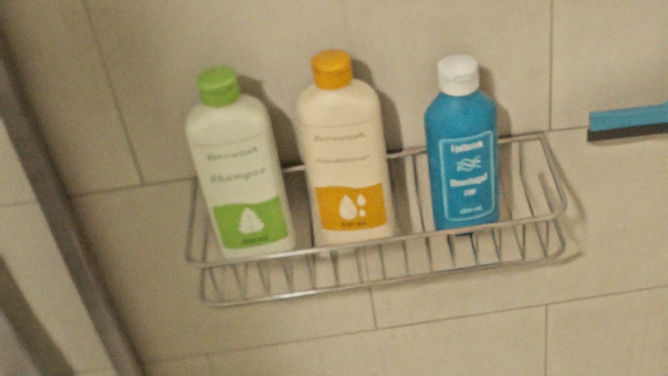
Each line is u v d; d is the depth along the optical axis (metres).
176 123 0.824
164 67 0.783
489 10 0.814
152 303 0.966
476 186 0.842
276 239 0.843
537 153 0.936
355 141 0.787
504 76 0.865
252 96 0.822
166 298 0.965
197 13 0.755
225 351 1.038
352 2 0.781
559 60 0.865
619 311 1.128
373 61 0.825
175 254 0.927
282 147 0.867
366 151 0.798
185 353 1.027
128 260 0.919
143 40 0.760
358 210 0.840
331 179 0.812
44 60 0.750
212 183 0.784
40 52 0.745
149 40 0.762
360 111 0.770
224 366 1.055
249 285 0.977
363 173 0.813
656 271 1.093
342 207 0.835
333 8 0.781
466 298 1.059
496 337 1.115
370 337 1.071
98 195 0.858
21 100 0.754
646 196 1.007
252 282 0.975
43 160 0.795
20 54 0.741
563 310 1.106
